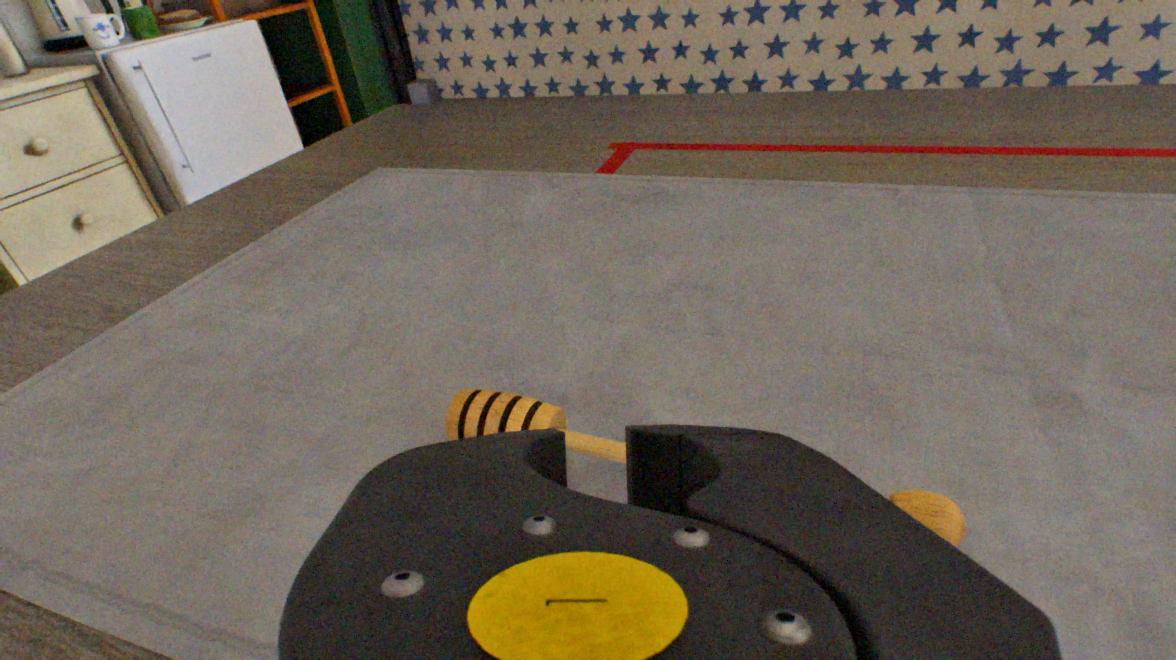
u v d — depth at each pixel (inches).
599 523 2.59
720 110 25.18
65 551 9.48
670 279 14.26
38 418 12.49
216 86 79.19
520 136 25.30
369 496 3.02
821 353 11.37
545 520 2.55
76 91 67.82
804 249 14.73
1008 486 8.53
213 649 7.84
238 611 8.25
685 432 4.30
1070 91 22.23
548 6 27.99
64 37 73.78
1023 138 19.04
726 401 10.61
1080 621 6.94
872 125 21.59
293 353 13.45
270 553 8.99
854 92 25.16
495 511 2.77
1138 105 20.29
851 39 24.44
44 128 65.48
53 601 8.73
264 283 16.47
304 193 22.39
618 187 19.36
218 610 8.29
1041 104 21.43
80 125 68.58
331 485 9.99
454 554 2.35
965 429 9.48
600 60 28.53
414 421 11.10
